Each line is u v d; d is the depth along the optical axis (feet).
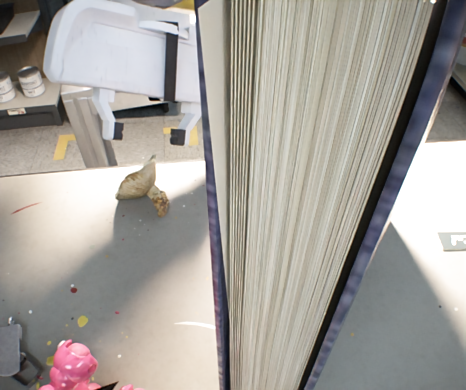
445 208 1.400
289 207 0.371
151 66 1.256
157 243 1.308
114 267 1.246
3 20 5.549
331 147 0.302
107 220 1.375
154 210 1.406
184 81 1.331
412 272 1.231
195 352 1.065
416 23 0.216
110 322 1.123
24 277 1.221
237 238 0.458
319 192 0.340
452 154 1.597
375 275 1.225
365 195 0.319
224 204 0.425
